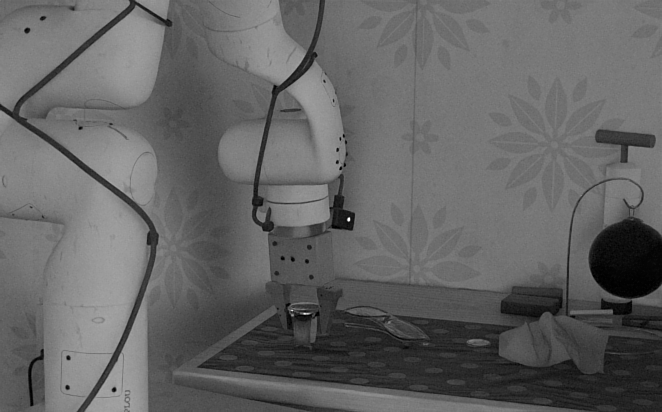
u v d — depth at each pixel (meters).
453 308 1.952
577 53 1.979
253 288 2.188
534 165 2.023
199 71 2.156
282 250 1.717
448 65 2.037
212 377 1.629
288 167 1.582
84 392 1.285
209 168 2.177
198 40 2.148
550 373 1.654
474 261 2.073
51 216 1.283
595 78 1.977
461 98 2.039
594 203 2.006
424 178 2.076
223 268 2.197
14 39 1.297
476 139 2.043
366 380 1.616
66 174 1.252
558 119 2.002
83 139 1.259
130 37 1.277
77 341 1.277
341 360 1.693
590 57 1.974
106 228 1.257
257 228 2.169
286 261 1.717
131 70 1.277
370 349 1.742
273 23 1.514
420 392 1.578
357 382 1.608
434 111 2.055
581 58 1.978
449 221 2.075
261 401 1.667
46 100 1.315
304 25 2.093
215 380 1.628
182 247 2.213
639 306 1.980
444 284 2.093
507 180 2.039
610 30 1.960
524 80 2.008
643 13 1.943
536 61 1.998
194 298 2.221
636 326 1.865
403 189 2.088
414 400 1.558
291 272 1.717
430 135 2.062
